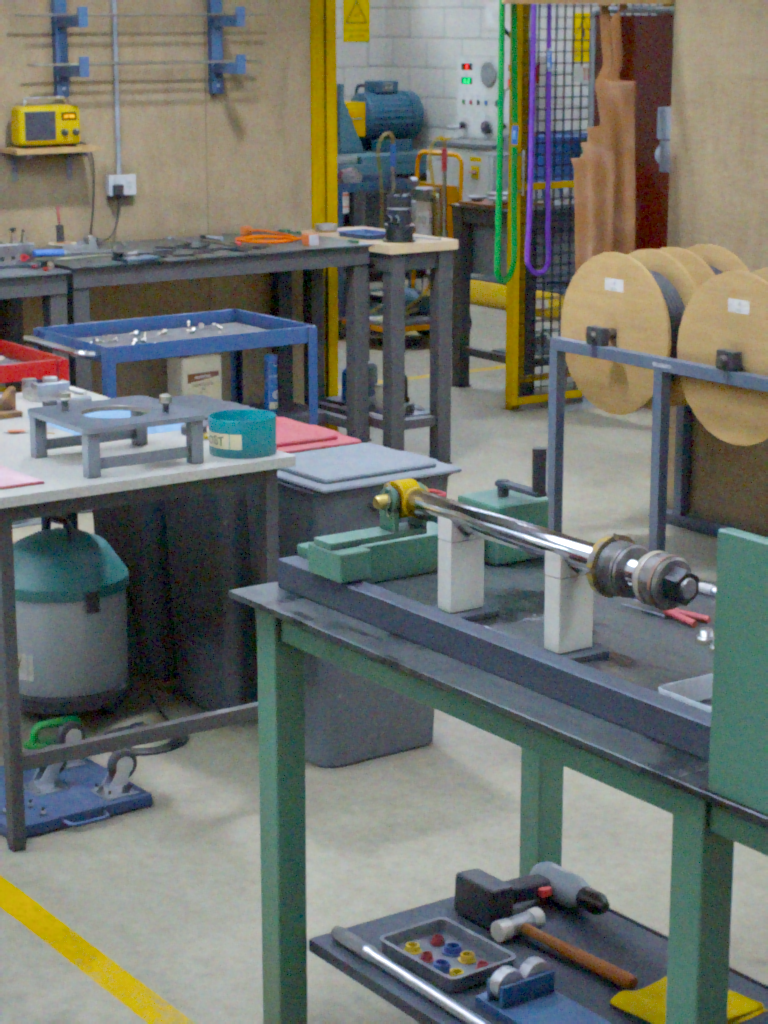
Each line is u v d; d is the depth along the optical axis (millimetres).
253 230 8435
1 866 4487
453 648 3186
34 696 5318
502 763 5099
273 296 8642
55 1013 3828
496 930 3663
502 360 9900
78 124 7924
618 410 6866
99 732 5322
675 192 7285
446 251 8260
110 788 4795
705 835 2703
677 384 6846
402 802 4848
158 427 5062
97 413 5240
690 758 2761
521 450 8730
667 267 6810
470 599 3398
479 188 13357
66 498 4432
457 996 3465
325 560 3431
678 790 2728
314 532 4909
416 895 4338
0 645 4463
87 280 7473
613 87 7122
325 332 8942
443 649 3208
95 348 5955
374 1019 3804
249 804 4838
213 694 5449
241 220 8548
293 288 8755
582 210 7278
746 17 6896
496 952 3581
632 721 2863
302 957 3685
